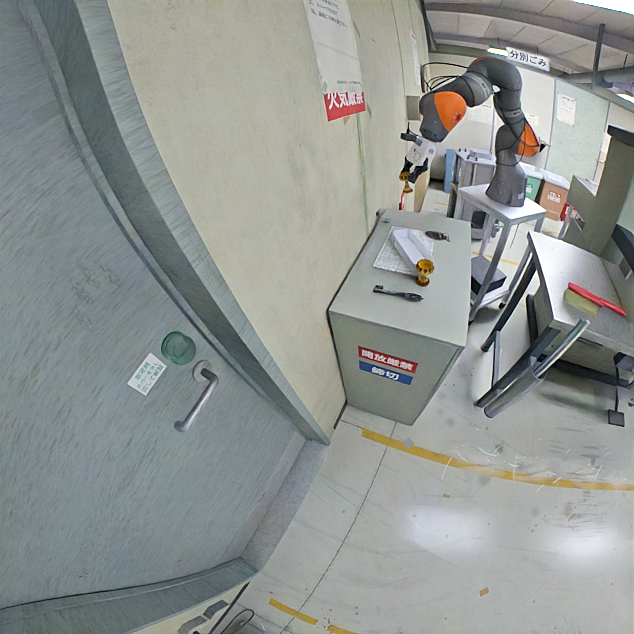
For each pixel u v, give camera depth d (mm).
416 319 617
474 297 1424
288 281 493
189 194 242
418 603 547
